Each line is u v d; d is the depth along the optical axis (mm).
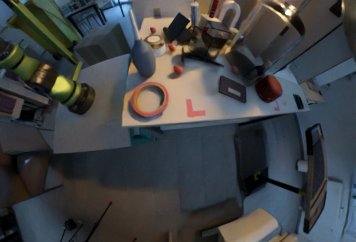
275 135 992
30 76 92
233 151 912
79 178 712
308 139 234
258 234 239
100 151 832
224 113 204
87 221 554
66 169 713
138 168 825
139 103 199
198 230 643
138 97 203
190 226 661
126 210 679
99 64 405
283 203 680
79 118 320
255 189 660
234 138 943
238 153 907
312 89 333
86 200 646
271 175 829
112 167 801
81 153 799
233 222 408
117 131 319
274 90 172
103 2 798
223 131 967
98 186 722
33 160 331
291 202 664
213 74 233
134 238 563
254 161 884
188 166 857
